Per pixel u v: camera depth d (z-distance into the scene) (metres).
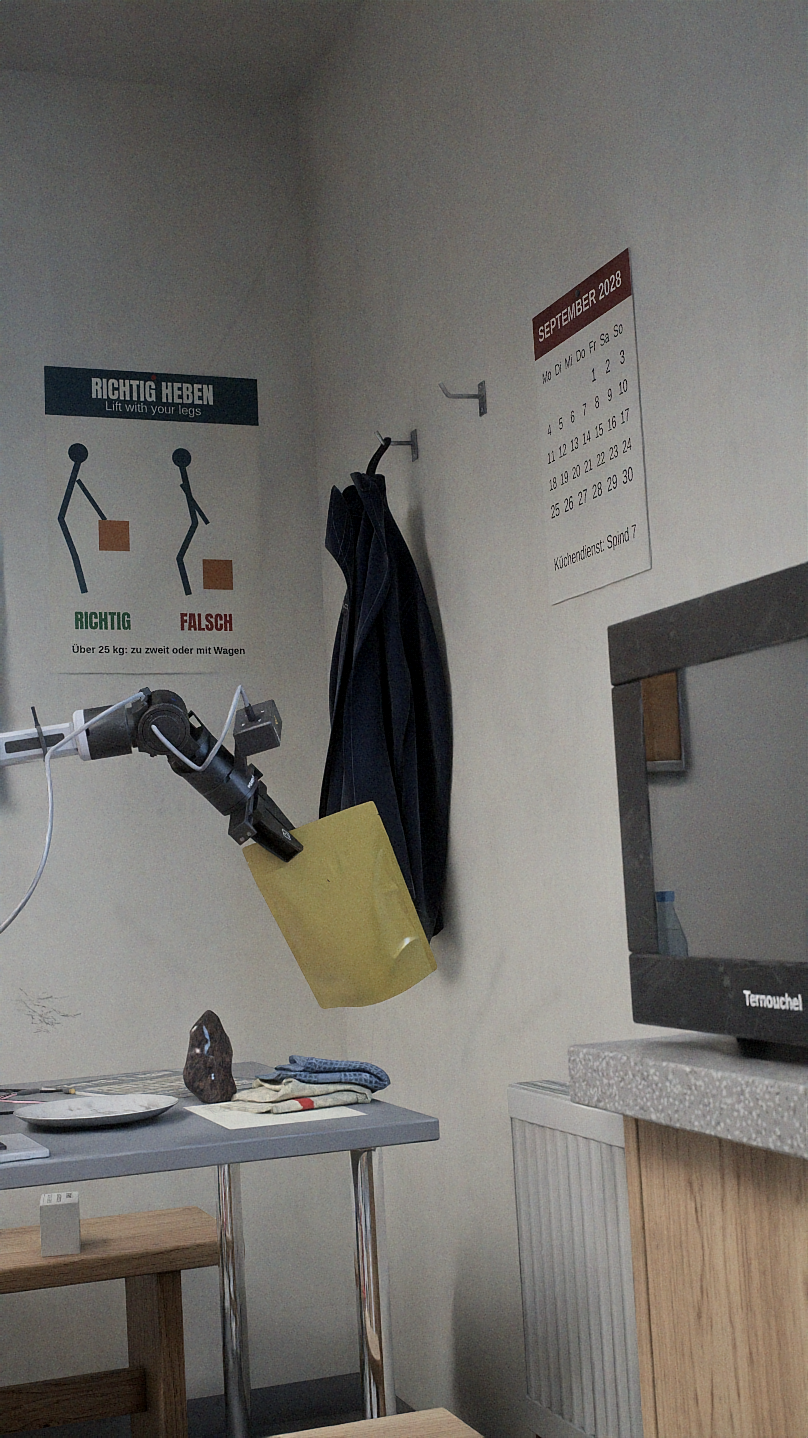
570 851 2.503
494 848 2.757
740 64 2.036
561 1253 2.337
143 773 3.374
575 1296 2.289
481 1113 2.831
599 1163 2.225
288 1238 3.385
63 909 3.297
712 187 2.100
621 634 1.210
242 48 3.384
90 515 3.384
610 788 2.383
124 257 3.460
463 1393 2.932
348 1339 3.406
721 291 2.086
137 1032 3.323
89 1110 2.221
